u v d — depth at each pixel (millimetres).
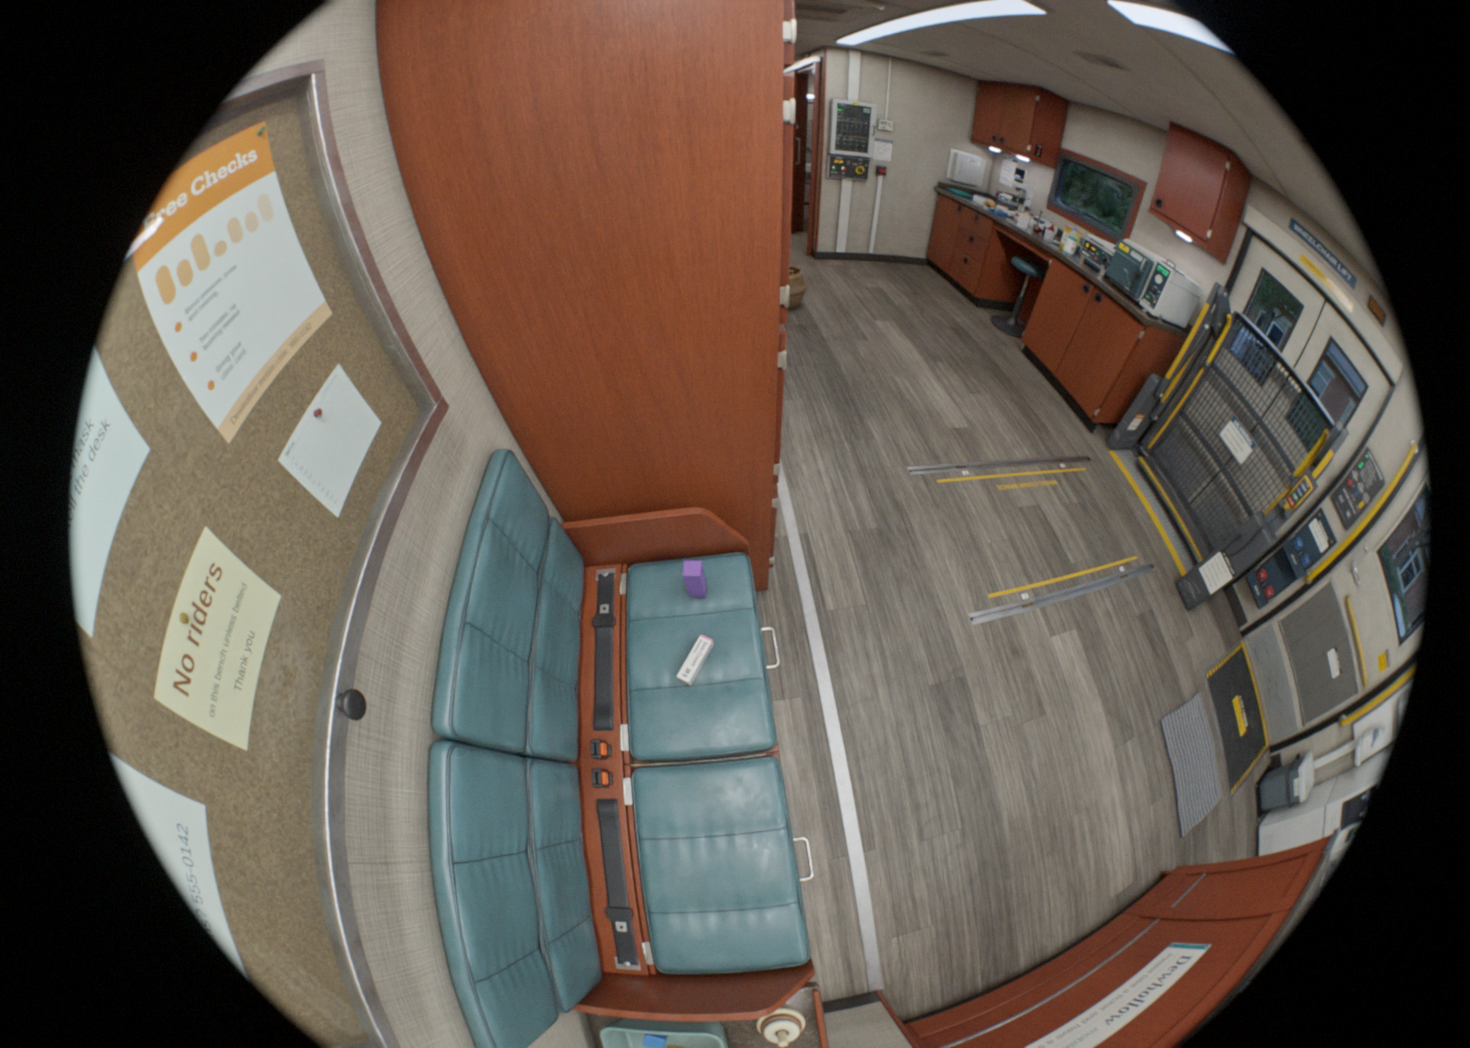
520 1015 205
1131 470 1872
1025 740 1139
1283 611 875
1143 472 1866
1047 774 1052
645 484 956
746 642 930
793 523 1687
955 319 2792
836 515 1708
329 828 155
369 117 174
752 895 608
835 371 2302
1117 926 518
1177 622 1307
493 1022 159
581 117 326
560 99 294
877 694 1285
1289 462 777
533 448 806
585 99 304
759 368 731
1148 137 864
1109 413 1908
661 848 667
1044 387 2308
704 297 599
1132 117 854
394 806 281
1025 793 1028
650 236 499
